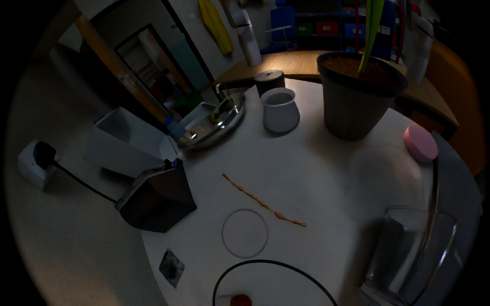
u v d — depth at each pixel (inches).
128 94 33.78
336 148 6.03
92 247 3.31
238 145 8.82
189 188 8.11
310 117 7.85
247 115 10.40
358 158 5.22
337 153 5.87
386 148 4.63
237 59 58.55
